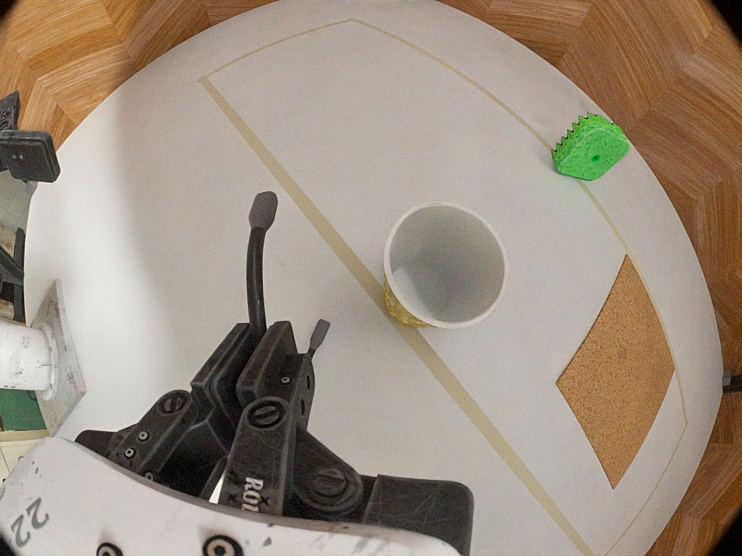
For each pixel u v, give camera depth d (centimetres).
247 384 6.0
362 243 25.3
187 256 24.5
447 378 22.1
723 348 20.2
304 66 33.4
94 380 19.9
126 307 22.8
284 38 37.0
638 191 30.4
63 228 25.4
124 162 28.5
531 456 19.7
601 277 25.2
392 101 31.0
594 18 20.2
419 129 29.6
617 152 21.6
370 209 26.2
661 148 27.3
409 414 21.3
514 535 16.7
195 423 5.4
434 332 23.2
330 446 20.3
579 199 28.2
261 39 37.3
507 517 17.7
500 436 20.5
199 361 21.8
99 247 24.6
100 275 23.6
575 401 20.8
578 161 25.6
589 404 20.6
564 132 32.0
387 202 26.5
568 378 21.6
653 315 23.5
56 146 31.1
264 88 31.8
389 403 21.5
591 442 19.3
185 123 30.1
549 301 24.2
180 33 37.9
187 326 22.6
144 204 26.3
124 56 30.9
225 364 7.0
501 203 27.1
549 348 22.9
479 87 33.2
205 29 42.1
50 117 23.4
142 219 25.7
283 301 23.6
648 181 31.8
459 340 23.1
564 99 35.5
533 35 37.3
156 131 30.0
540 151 30.0
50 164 5.1
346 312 23.5
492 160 28.8
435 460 20.0
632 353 22.1
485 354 22.7
